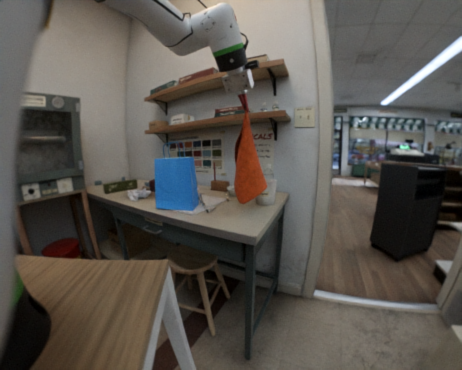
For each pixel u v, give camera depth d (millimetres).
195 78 1013
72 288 207
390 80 3593
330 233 1989
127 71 1537
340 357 606
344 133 6889
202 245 604
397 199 1265
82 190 983
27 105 609
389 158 2159
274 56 900
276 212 708
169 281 309
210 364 635
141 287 240
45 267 238
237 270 1285
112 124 1516
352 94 5179
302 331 798
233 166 1153
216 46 423
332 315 873
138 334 159
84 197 998
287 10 799
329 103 811
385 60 2754
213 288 1191
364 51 2633
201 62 1124
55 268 243
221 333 818
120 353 130
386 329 684
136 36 1408
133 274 269
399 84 3693
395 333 641
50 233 1042
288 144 968
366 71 3421
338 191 4205
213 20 369
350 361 573
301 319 882
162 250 1386
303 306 981
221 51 430
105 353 126
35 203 942
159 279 264
